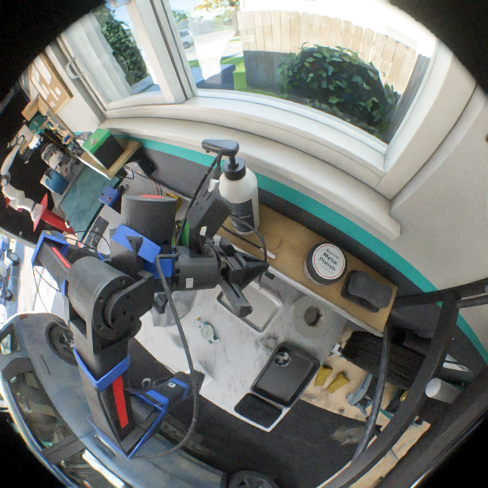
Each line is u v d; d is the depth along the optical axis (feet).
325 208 0.960
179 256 0.639
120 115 1.204
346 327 4.299
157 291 0.621
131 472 1.205
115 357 0.406
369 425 0.616
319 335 1.546
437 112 0.180
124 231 0.459
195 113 0.891
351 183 0.725
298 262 1.215
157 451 2.423
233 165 0.713
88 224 2.590
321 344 1.760
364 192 0.707
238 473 2.712
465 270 0.423
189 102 0.923
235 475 2.588
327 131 0.716
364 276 0.957
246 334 1.878
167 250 0.595
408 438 2.267
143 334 1.966
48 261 0.778
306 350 1.762
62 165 3.800
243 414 1.537
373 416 0.657
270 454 3.286
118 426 0.366
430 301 0.835
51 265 0.787
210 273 0.692
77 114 1.271
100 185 2.854
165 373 4.367
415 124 0.315
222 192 0.843
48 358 2.292
